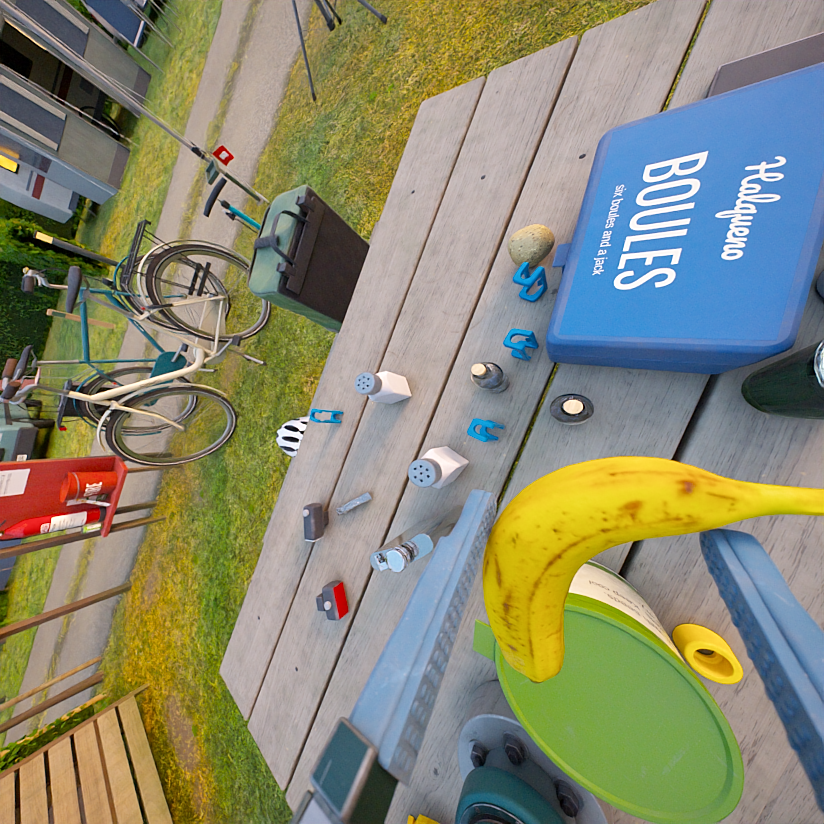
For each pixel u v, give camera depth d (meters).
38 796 1.644
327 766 0.057
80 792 1.712
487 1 1.369
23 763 1.741
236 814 1.520
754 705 0.224
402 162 0.524
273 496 1.752
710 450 0.256
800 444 0.229
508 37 1.276
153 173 4.677
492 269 0.397
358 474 0.476
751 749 0.221
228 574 1.897
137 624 2.557
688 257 0.214
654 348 0.220
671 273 0.218
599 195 0.253
